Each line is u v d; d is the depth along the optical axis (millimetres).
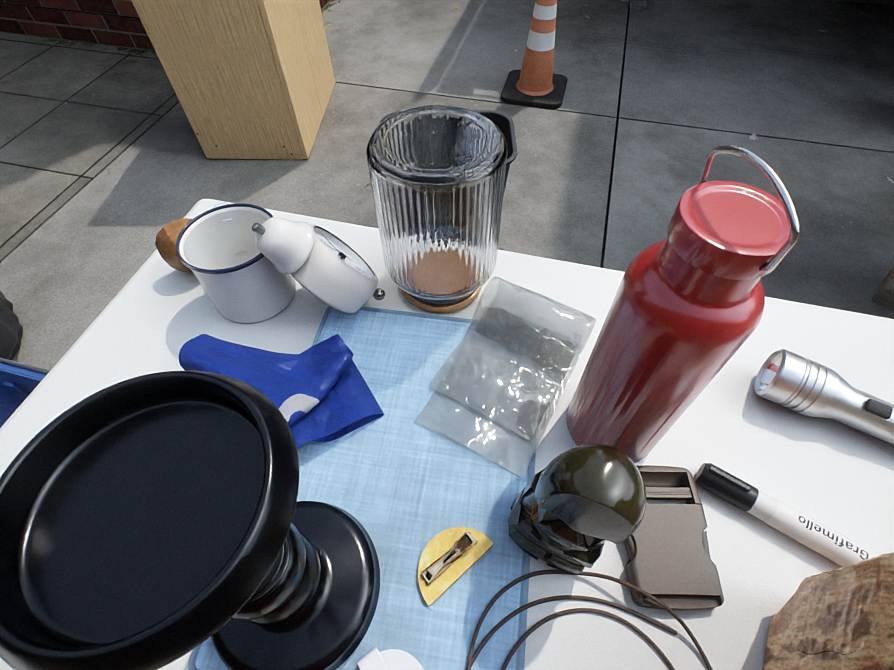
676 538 337
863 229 1604
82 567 160
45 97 2172
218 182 1794
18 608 149
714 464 382
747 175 1781
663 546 334
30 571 159
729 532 352
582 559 306
